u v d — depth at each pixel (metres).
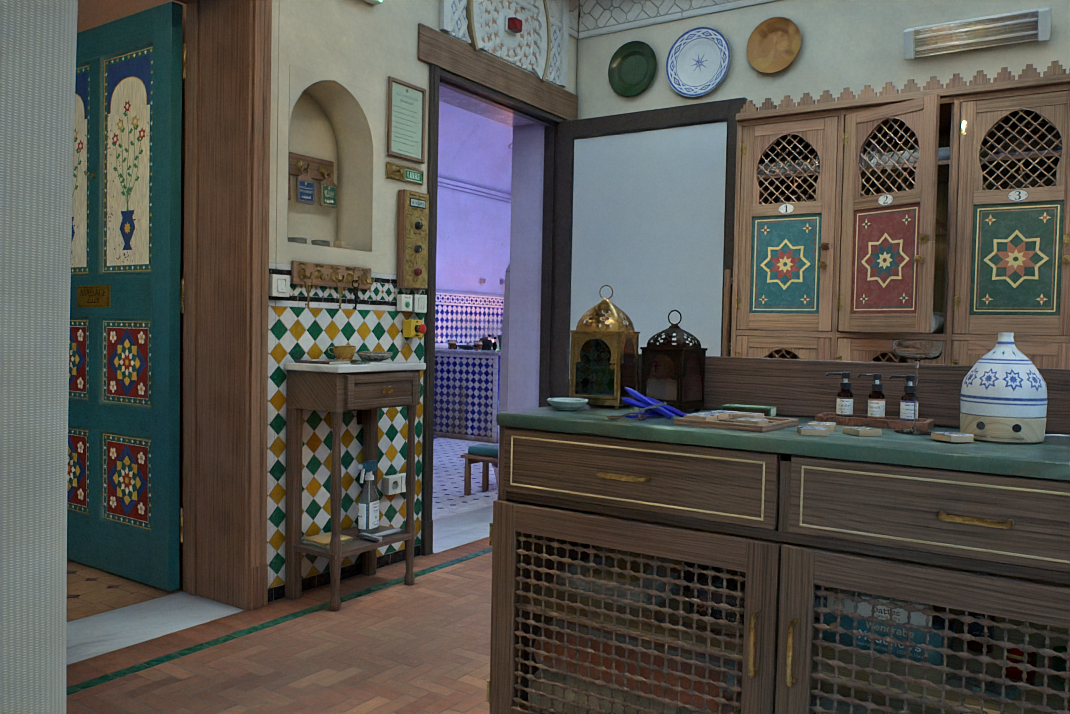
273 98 2.960
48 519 0.669
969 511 1.387
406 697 2.276
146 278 3.129
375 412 3.375
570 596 1.988
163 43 3.043
